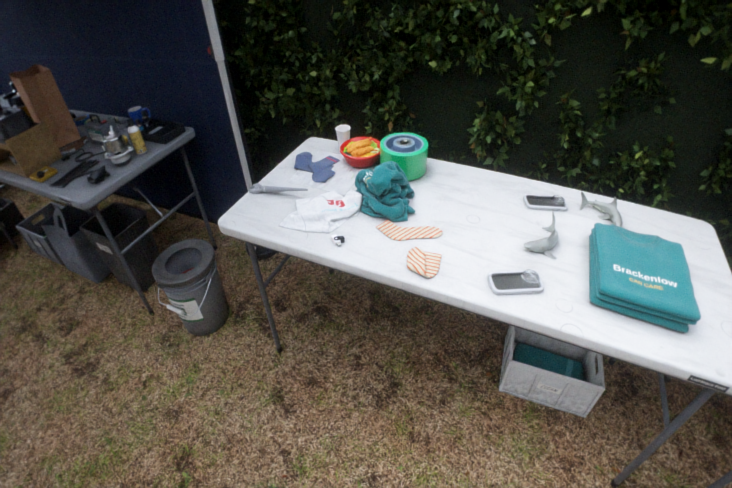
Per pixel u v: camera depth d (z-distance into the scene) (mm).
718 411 1564
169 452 1561
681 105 1326
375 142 1642
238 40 1979
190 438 1603
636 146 1441
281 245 1269
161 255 1837
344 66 1828
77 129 2110
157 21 1773
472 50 1523
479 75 1594
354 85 1745
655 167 1495
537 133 1633
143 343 1959
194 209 2614
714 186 1372
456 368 1796
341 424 1629
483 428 1592
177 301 1796
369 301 2115
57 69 2331
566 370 1662
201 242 1895
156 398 1741
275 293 2187
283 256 2406
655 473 1417
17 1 2096
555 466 1466
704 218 1451
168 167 2456
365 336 1954
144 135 1886
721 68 1202
